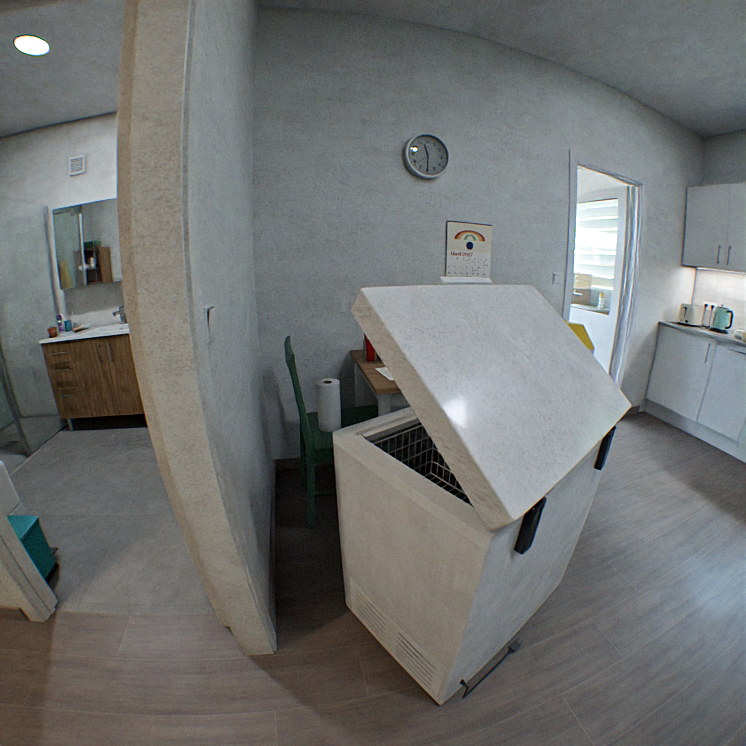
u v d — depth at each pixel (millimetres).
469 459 553
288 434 2055
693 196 2154
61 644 803
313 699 811
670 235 2313
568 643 941
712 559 1139
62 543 1264
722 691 618
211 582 815
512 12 1260
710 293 2395
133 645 885
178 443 670
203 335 671
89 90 1624
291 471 2089
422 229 1862
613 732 618
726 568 1068
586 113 1825
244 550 827
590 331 2882
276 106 1468
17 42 958
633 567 1215
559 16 1217
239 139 1111
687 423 2365
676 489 1688
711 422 2090
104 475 1867
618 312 2526
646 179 2080
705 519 1396
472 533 574
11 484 1171
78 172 2097
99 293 2491
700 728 545
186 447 677
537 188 1930
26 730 510
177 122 481
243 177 1272
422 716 761
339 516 1020
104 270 2327
